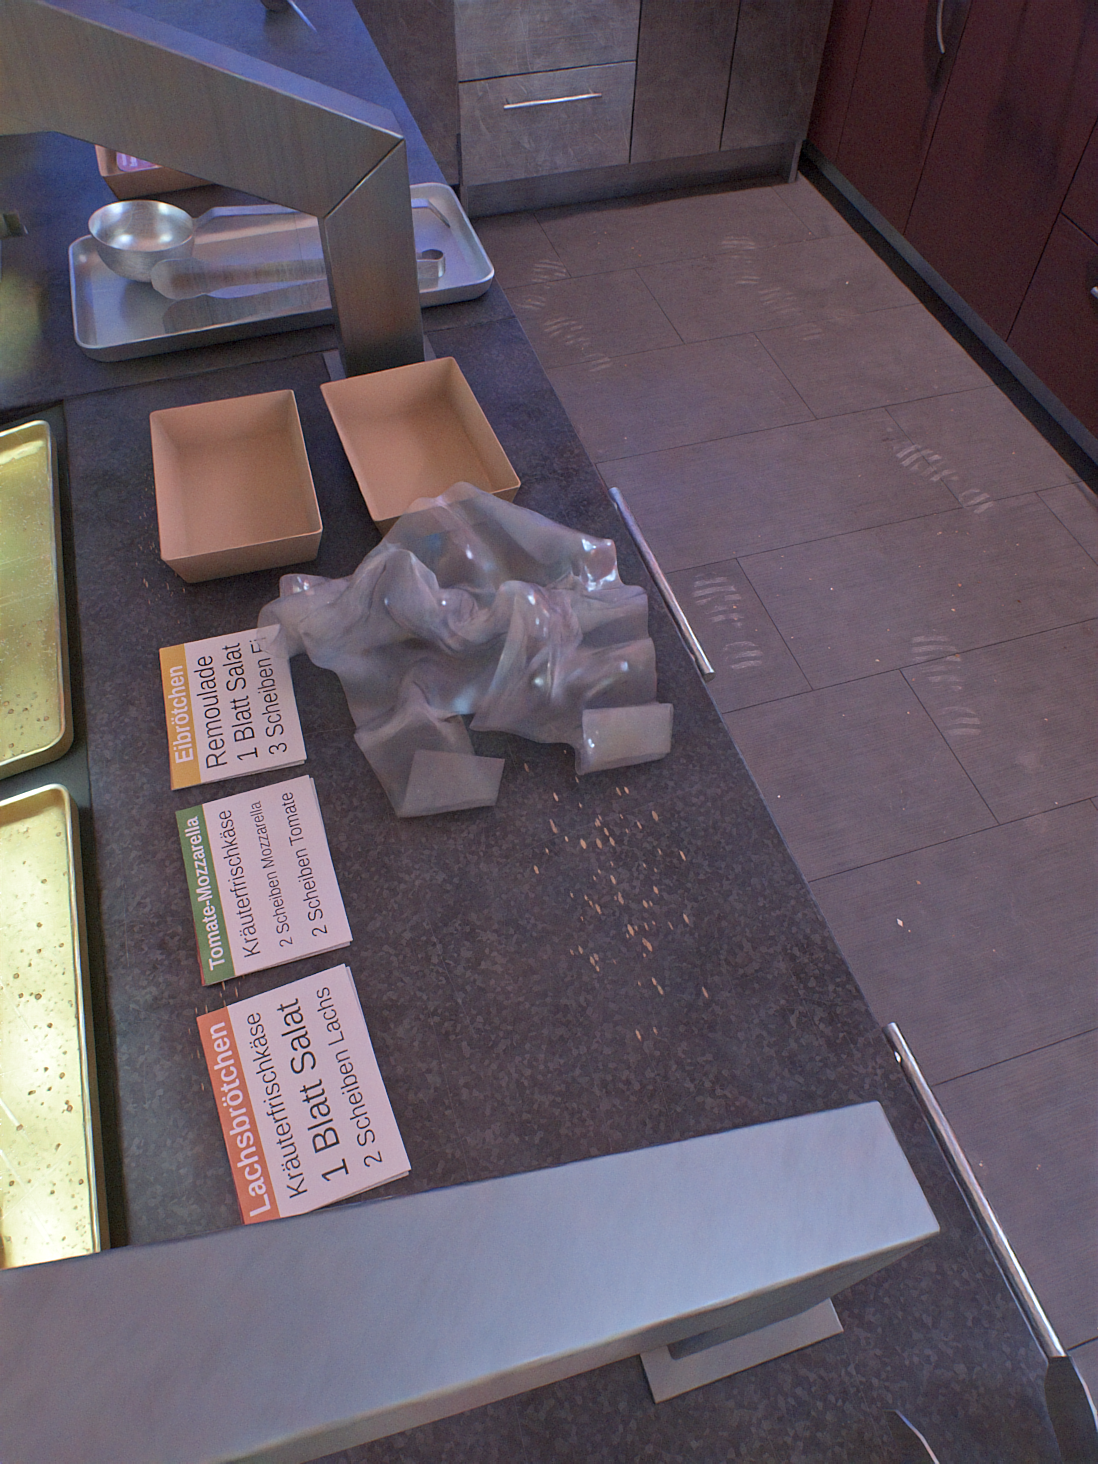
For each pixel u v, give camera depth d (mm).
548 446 752
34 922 540
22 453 753
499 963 522
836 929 1543
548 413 774
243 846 555
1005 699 1797
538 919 536
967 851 1622
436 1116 478
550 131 2504
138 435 755
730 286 2529
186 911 536
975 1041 1446
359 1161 463
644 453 2163
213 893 539
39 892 549
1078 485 2124
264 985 514
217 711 607
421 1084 486
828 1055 496
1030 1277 1271
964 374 2336
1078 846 1629
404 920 535
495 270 2557
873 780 1697
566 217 2709
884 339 2409
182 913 536
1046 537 2033
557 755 595
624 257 2599
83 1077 472
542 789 582
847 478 2125
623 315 2451
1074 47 1859
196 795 577
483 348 820
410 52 2251
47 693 624
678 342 2391
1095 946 1530
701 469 2135
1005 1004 1478
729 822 571
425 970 519
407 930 532
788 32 2482
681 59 2459
